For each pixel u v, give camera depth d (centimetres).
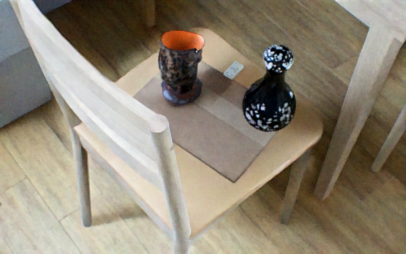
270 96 111.6
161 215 109.5
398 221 159.7
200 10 204.1
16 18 145.5
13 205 159.4
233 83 127.5
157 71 129.5
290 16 203.6
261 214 159.8
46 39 84.2
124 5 204.6
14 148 169.9
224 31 198.7
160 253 152.6
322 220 159.3
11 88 161.1
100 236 154.9
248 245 154.5
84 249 152.7
